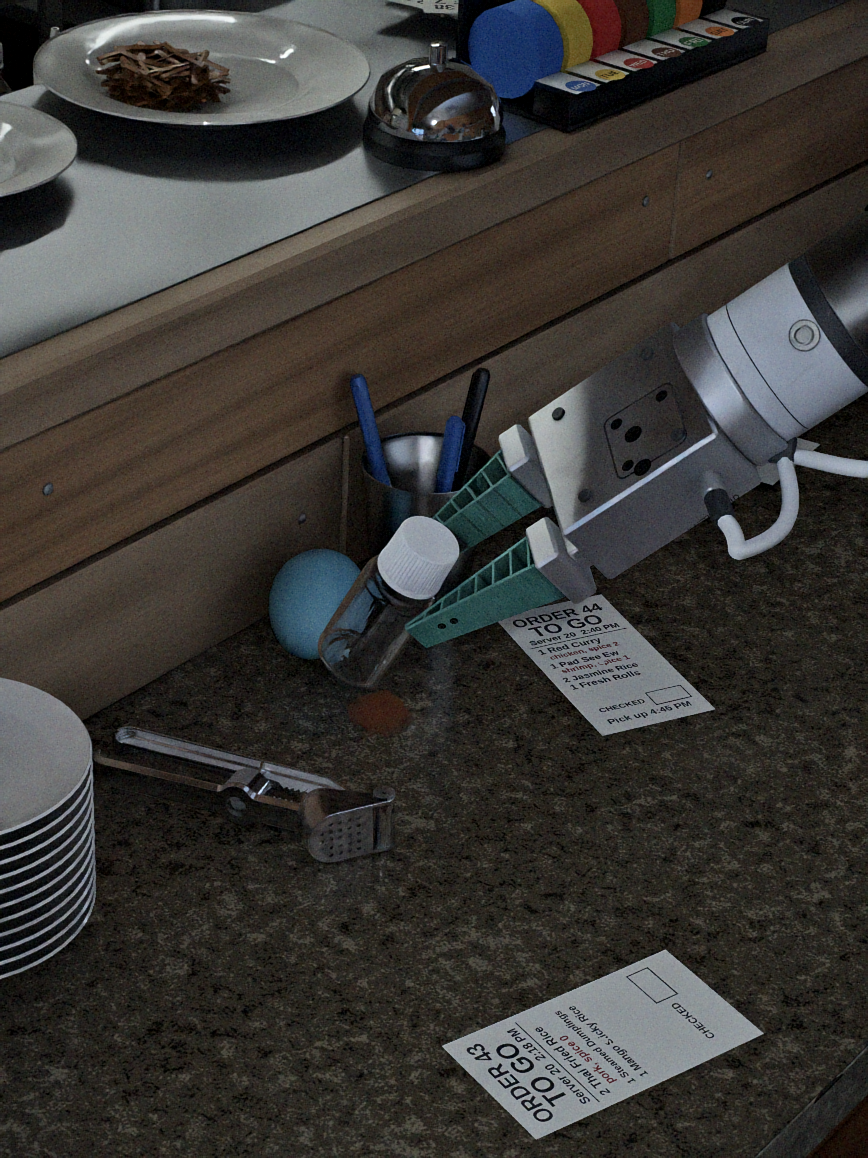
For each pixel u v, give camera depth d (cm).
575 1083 120.9
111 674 145.4
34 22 494.5
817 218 195.3
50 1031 122.4
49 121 145.4
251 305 133.6
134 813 137.9
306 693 148.9
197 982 126.0
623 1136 118.1
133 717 145.9
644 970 128.4
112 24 160.0
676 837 138.4
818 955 130.2
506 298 165.1
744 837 138.7
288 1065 121.1
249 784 136.3
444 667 152.1
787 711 149.7
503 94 156.2
